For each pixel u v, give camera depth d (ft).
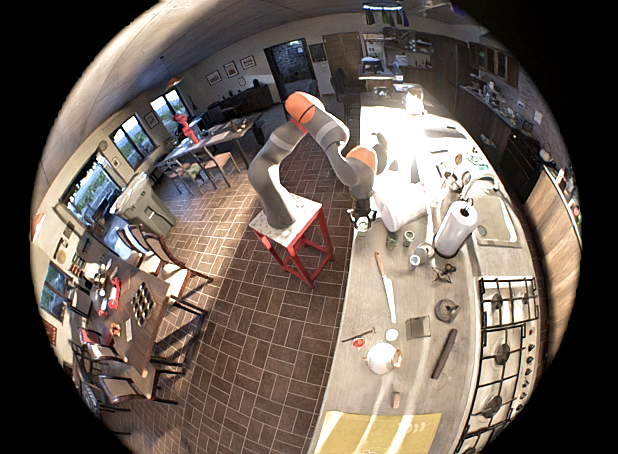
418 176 3.420
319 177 8.770
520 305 1.474
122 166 11.136
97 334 4.445
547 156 2.297
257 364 4.804
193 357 5.210
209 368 4.911
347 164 2.110
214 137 9.560
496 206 2.724
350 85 10.336
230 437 3.350
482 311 1.726
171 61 7.219
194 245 8.327
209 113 20.212
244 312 5.879
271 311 5.711
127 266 5.127
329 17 8.957
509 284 1.716
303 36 11.228
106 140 8.663
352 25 9.304
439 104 5.477
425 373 1.642
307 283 5.519
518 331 1.294
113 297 4.075
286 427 3.508
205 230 8.710
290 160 10.255
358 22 8.856
